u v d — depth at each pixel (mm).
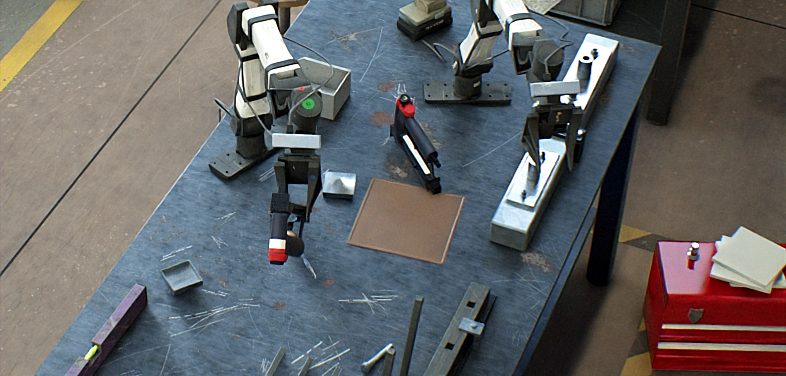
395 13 4131
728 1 5419
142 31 5358
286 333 3337
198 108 5063
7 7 5470
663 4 5062
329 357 3287
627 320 4372
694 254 4157
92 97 5112
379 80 3934
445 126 3805
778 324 4106
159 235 3556
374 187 3653
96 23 5395
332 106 3800
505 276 3443
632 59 3975
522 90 3896
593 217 4366
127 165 4874
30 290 4501
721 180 4772
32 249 4619
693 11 5382
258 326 3353
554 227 3549
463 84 3835
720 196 4722
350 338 3323
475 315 3294
